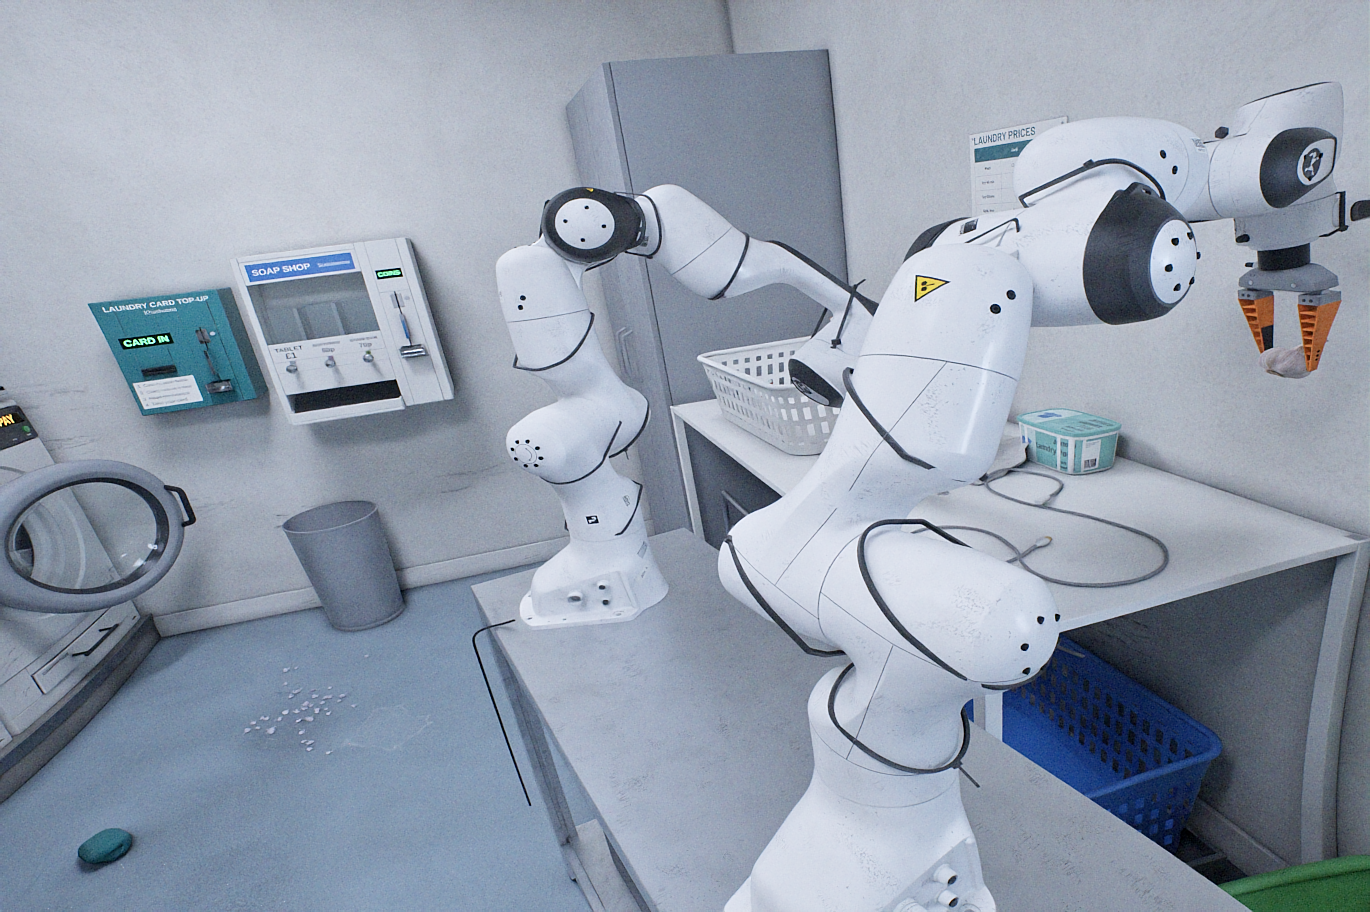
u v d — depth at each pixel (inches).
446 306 109.03
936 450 20.40
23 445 96.46
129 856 72.18
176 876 68.89
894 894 22.85
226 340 96.73
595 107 86.14
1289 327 43.78
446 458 116.26
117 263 96.26
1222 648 54.31
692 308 89.15
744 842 28.64
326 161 98.84
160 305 93.34
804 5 85.83
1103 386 58.90
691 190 84.70
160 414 103.32
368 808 73.50
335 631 109.69
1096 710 69.81
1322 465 44.05
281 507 111.98
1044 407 65.91
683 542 55.87
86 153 92.28
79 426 101.14
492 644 52.93
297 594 116.46
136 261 96.71
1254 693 52.65
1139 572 41.54
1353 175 39.21
